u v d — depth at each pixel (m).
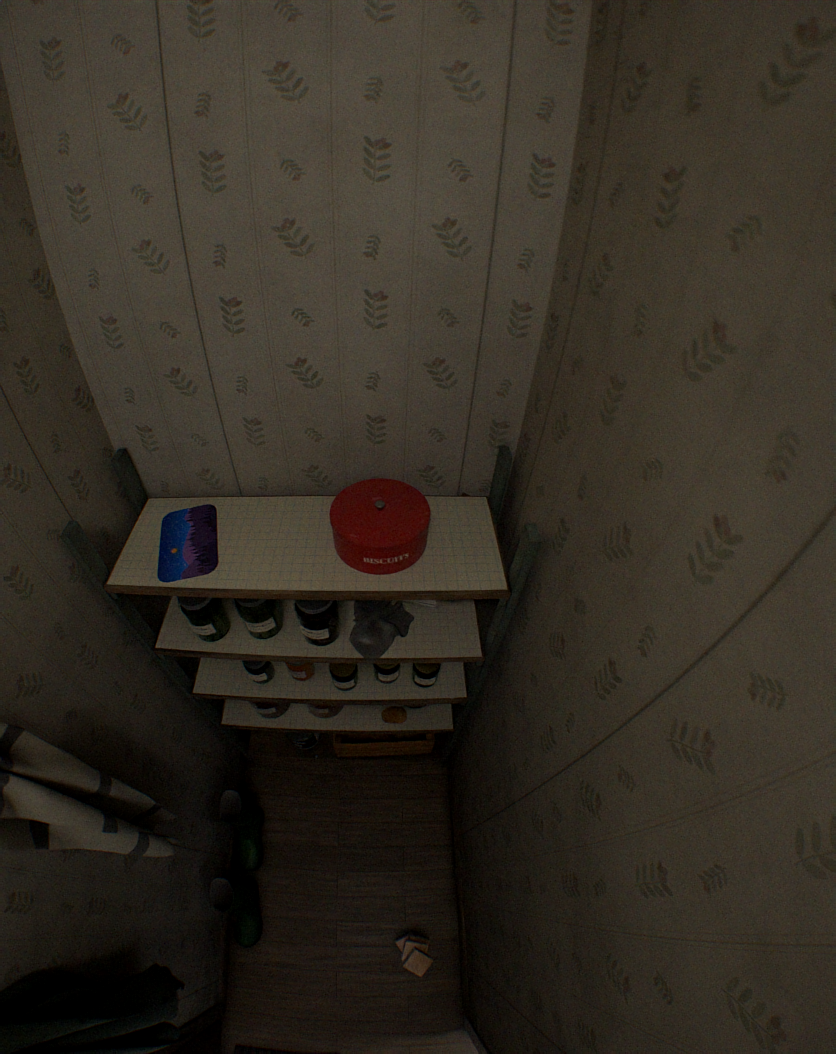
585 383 0.598
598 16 0.330
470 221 0.614
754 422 0.282
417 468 1.000
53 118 0.398
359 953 1.240
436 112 0.482
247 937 1.213
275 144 0.507
